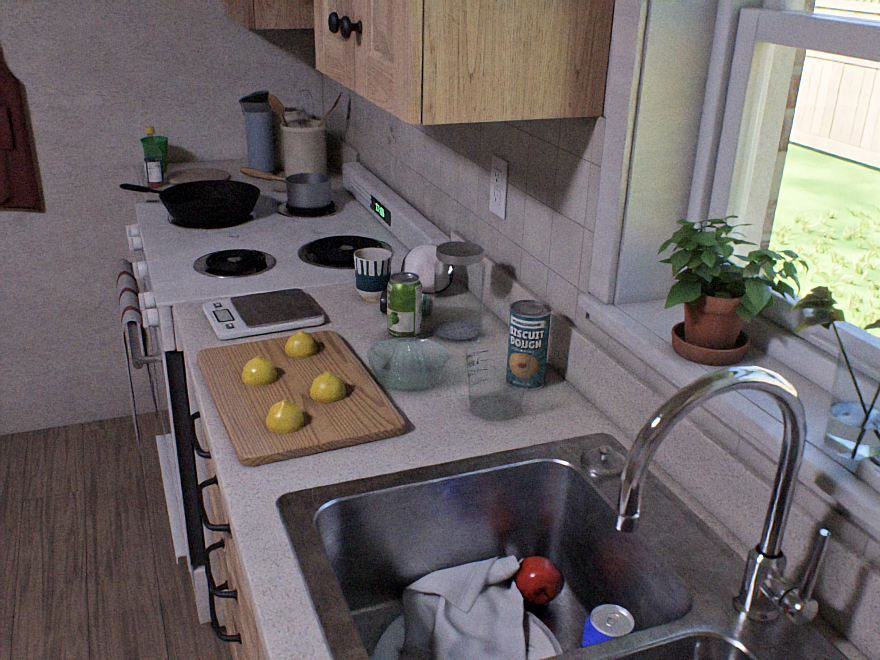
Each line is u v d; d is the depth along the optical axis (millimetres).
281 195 2514
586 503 1247
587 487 1241
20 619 2209
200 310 1753
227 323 1660
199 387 1461
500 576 1262
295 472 1240
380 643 1175
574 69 1285
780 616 995
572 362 1490
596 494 1219
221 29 2732
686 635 968
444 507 1250
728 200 1280
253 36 2776
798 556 1025
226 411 1355
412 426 1364
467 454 1295
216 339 1632
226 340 1629
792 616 925
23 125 2603
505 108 1271
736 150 1248
